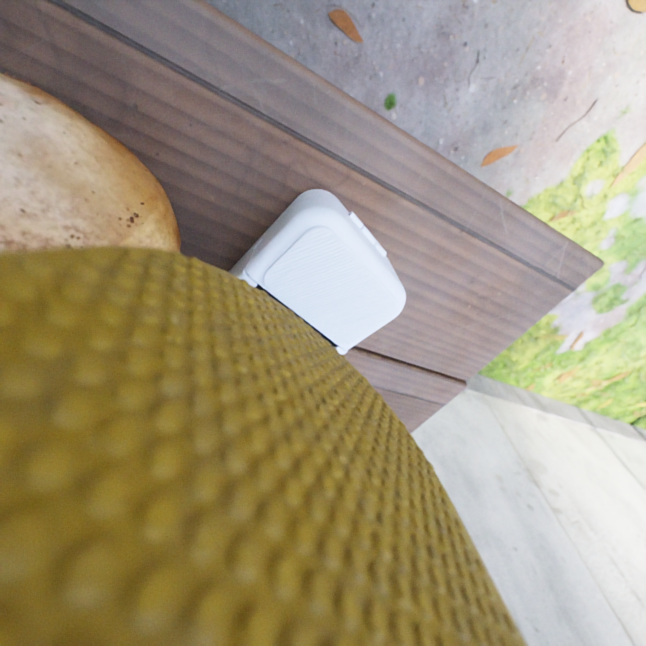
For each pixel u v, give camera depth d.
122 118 0.121
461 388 0.269
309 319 0.145
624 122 0.771
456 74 0.682
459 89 0.701
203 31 0.106
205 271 0.062
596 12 0.628
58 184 0.080
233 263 0.169
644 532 1.085
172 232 0.117
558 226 0.959
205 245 0.161
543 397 1.619
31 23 0.102
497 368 1.453
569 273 0.190
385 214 0.156
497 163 0.818
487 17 0.622
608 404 1.766
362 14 0.607
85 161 0.086
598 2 0.618
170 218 0.115
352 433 0.055
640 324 1.288
